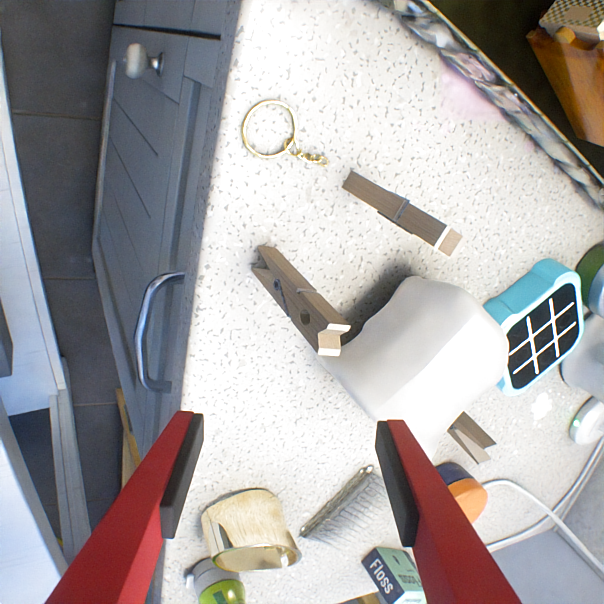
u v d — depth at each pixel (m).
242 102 0.216
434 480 0.085
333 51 0.220
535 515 0.539
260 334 0.275
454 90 0.252
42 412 1.201
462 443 0.296
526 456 0.460
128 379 0.601
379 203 0.227
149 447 0.502
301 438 0.324
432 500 0.079
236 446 0.305
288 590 0.406
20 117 0.902
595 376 0.375
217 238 0.240
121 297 0.686
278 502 0.337
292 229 0.254
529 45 0.222
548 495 0.528
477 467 0.430
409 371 0.246
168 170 0.420
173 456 0.089
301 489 0.348
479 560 0.065
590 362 0.379
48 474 1.288
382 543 0.427
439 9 0.198
